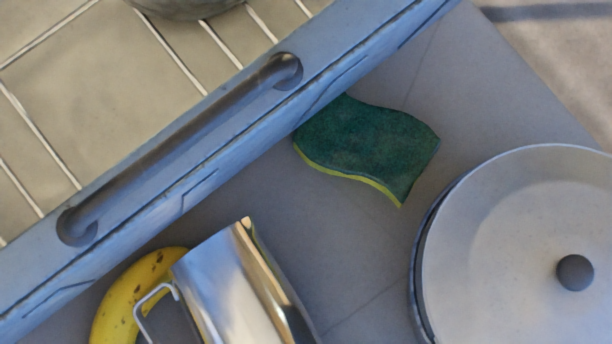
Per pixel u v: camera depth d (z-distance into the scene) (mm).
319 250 826
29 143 786
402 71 861
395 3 476
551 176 702
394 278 821
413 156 818
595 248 683
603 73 1642
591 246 683
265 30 777
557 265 663
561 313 673
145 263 793
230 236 741
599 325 673
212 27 809
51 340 807
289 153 844
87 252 449
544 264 680
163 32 807
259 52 805
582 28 1660
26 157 783
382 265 823
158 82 798
